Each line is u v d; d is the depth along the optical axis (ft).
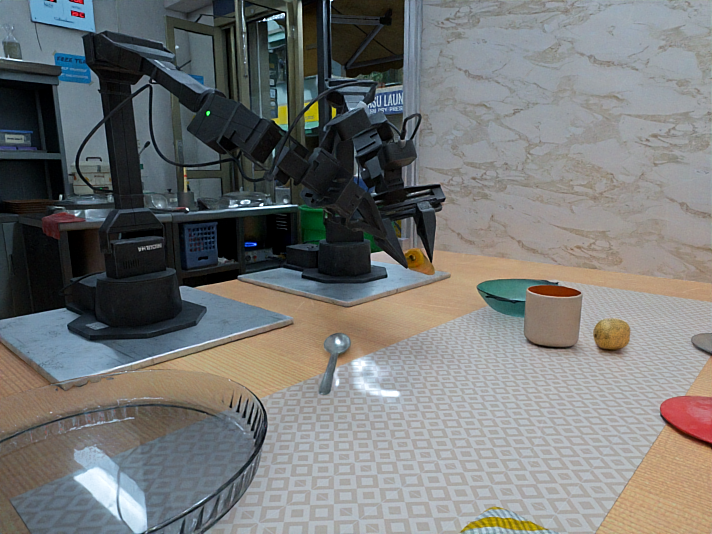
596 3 4.078
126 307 2.640
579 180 4.365
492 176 4.903
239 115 2.056
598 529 1.252
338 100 3.340
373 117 2.889
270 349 2.498
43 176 10.377
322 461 1.538
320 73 13.636
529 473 1.474
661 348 2.477
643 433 1.693
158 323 2.703
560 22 4.281
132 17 15.066
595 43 4.125
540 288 2.659
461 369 2.230
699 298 3.414
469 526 1.167
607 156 4.188
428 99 5.259
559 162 4.456
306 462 1.534
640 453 1.576
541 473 1.474
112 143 2.623
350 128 2.128
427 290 3.676
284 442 1.646
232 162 16.133
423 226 2.484
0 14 12.762
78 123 14.362
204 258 10.415
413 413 1.834
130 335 2.541
